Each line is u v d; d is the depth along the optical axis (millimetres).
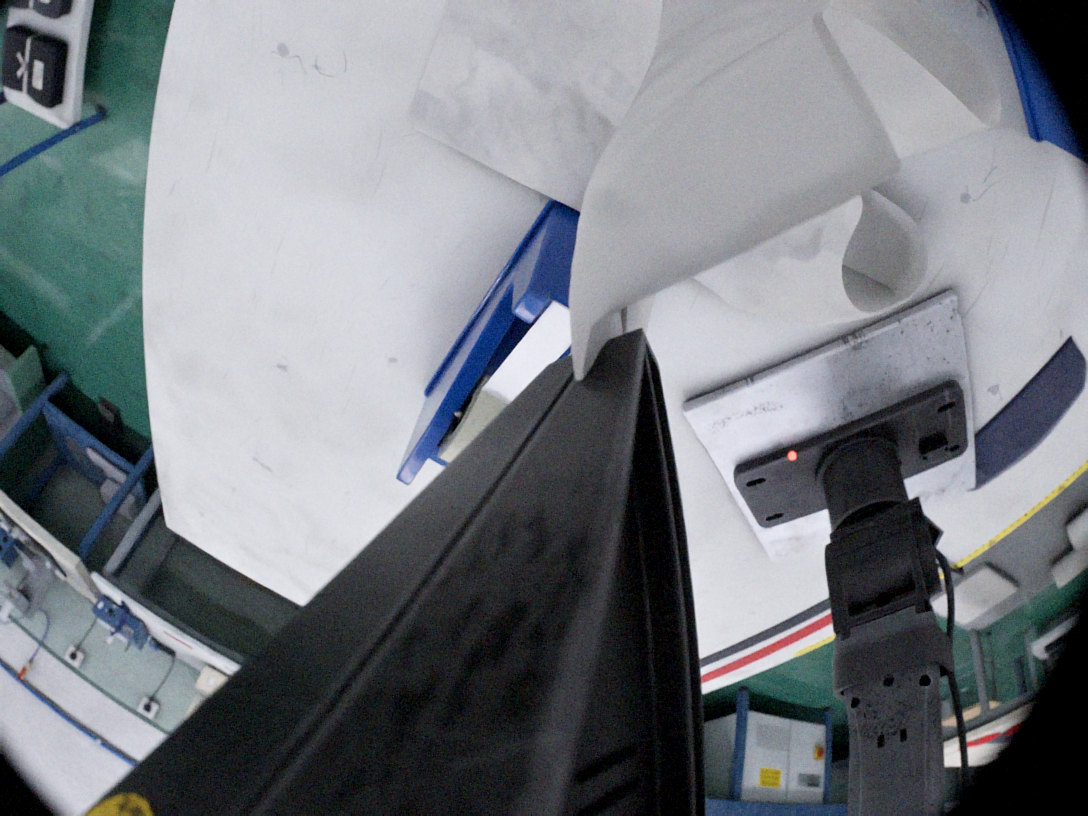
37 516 2208
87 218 1515
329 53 268
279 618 2629
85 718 1721
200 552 2547
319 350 420
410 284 361
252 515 636
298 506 585
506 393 289
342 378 433
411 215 328
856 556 251
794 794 2185
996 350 271
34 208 1544
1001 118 184
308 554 661
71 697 1746
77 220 1532
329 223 344
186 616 2375
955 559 408
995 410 298
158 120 314
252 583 2547
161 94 299
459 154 296
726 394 344
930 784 141
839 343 302
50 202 1506
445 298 362
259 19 258
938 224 240
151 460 2220
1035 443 299
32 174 1436
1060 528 1107
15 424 1889
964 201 224
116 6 993
